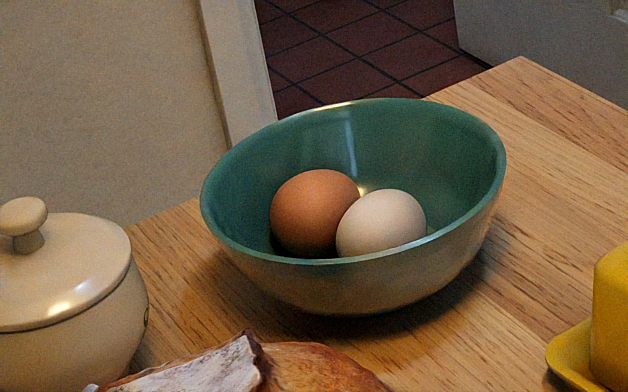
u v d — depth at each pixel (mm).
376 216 715
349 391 584
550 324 706
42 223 679
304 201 741
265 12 3299
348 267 669
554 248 758
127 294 689
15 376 675
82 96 1478
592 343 650
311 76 2998
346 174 799
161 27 1492
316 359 606
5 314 663
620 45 2477
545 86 902
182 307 769
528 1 2676
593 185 801
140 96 1511
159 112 1529
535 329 704
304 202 741
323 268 671
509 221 785
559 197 797
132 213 1560
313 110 792
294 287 690
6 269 680
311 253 751
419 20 3132
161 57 1505
